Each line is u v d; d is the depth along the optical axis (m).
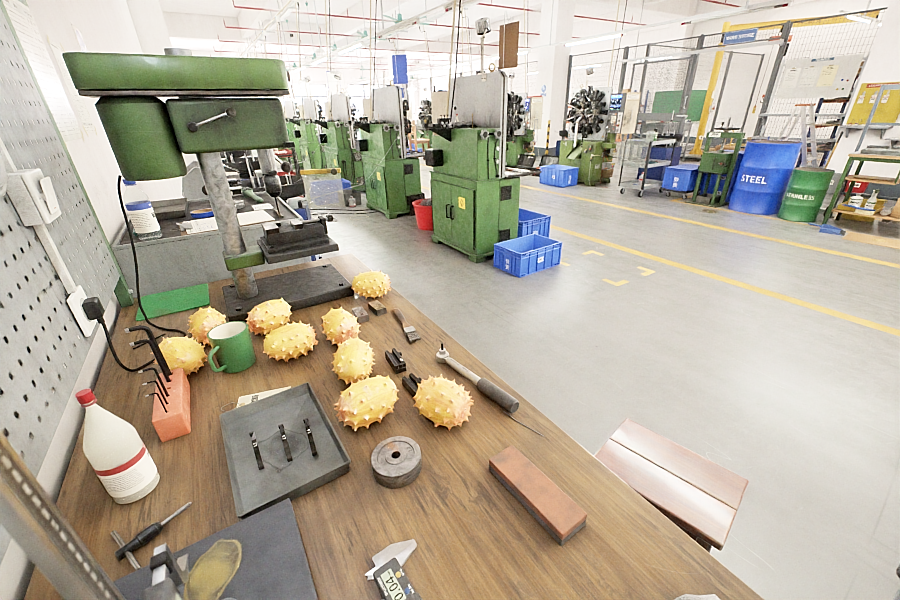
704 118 10.190
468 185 3.564
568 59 10.439
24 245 0.653
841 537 1.340
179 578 0.376
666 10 11.705
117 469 0.551
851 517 1.403
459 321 2.756
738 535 1.355
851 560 1.273
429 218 4.724
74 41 1.688
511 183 3.657
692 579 0.471
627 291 3.131
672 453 1.129
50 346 0.639
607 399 1.993
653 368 2.216
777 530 1.367
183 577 0.383
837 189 4.405
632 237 4.386
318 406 0.738
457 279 3.431
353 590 0.469
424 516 0.552
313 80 24.643
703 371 2.181
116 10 3.929
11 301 0.569
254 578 0.447
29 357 0.572
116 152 0.864
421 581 0.476
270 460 0.645
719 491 1.015
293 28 15.155
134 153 0.861
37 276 0.665
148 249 1.288
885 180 4.169
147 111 0.849
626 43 14.586
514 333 2.593
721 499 0.995
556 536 0.512
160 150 0.885
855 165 5.987
